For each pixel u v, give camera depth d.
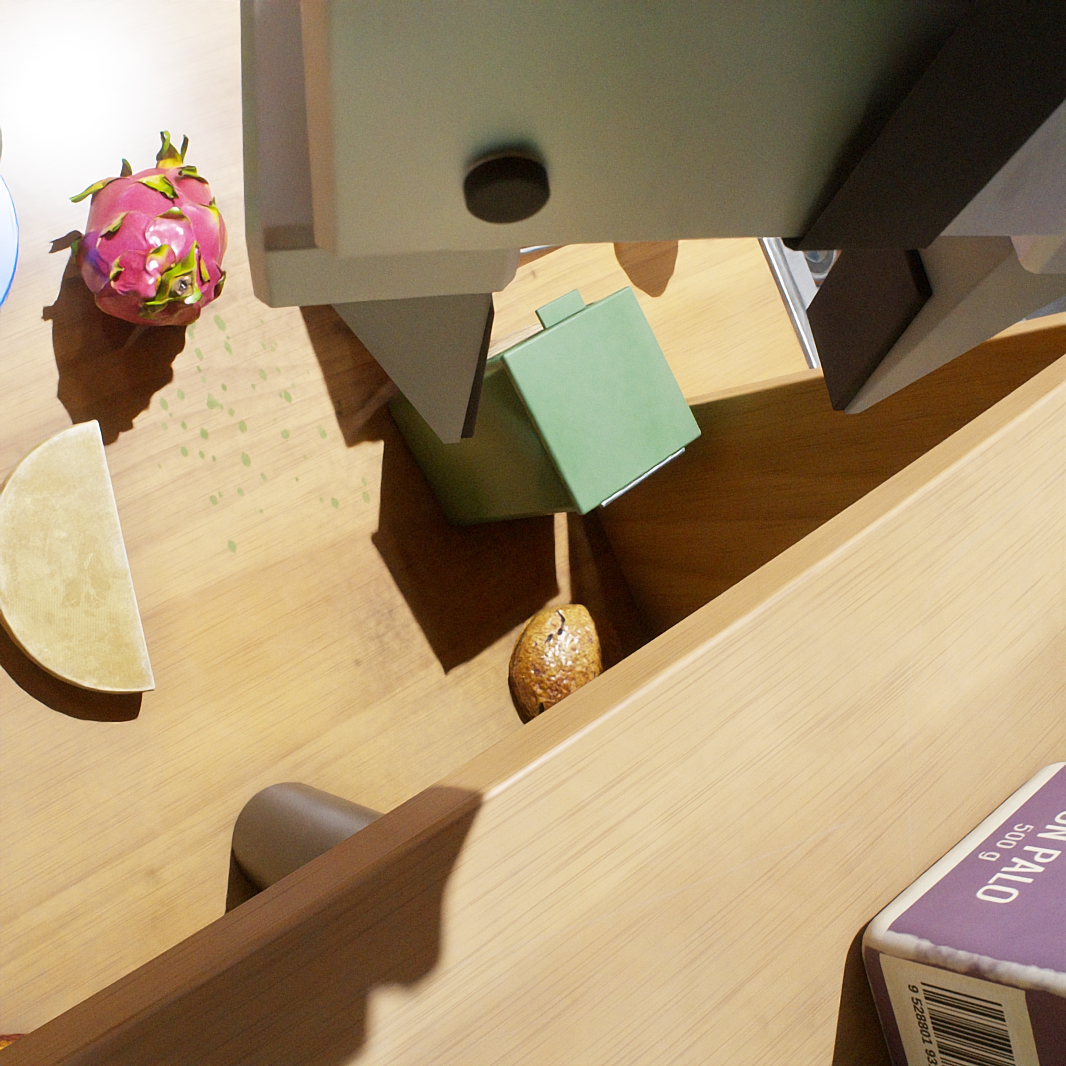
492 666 0.703
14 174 0.575
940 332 0.141
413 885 0.223
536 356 0.564
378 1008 0.218
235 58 0.640
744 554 0.648
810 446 0.571
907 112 0.074
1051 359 0.439
